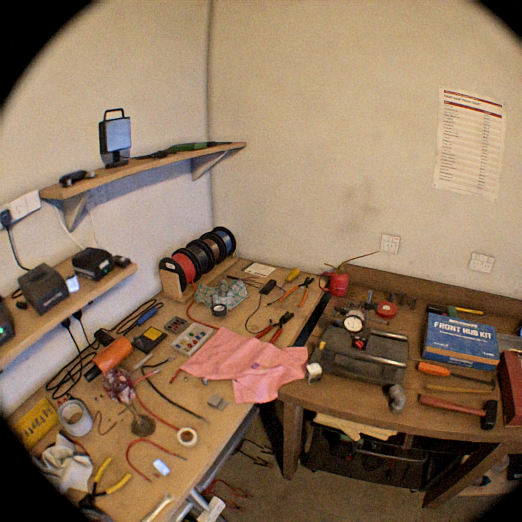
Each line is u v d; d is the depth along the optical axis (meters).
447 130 0.911
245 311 1.153
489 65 0.701
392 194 1.118
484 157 0.885
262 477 1.257
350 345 0.938
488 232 0.995
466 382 0.772
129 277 1.070
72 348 0.818
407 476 1.069
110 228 0.937
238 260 1.538
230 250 1.493
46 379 0.692
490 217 0.968
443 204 1.042
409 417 0.690
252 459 1.363
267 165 1.287
